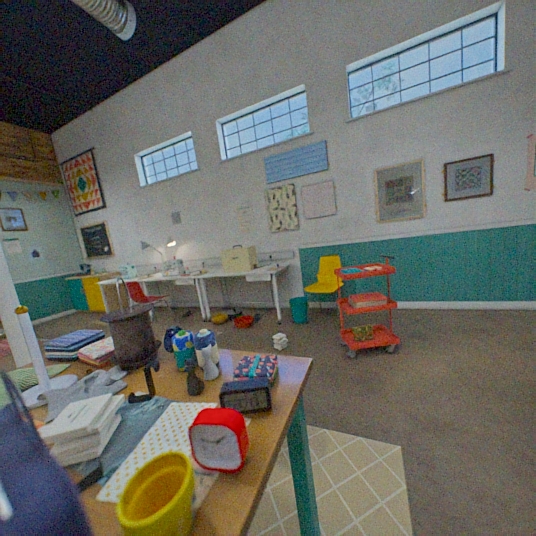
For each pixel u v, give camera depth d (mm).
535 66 2130
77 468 494
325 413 1481
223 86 3373
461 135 2429
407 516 914
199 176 3845
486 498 940
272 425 535
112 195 4801
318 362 2053
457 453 1128
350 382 1737
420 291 2859
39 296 4883
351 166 2903
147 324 920
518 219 2379
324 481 1082
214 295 4219
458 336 2155
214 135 3586
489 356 1811
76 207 5304
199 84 3520
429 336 2225
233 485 416
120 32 2177
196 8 2902
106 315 918
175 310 4415
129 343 867
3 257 1623
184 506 329
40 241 4962
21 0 2551
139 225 4652
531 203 2317
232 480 425
